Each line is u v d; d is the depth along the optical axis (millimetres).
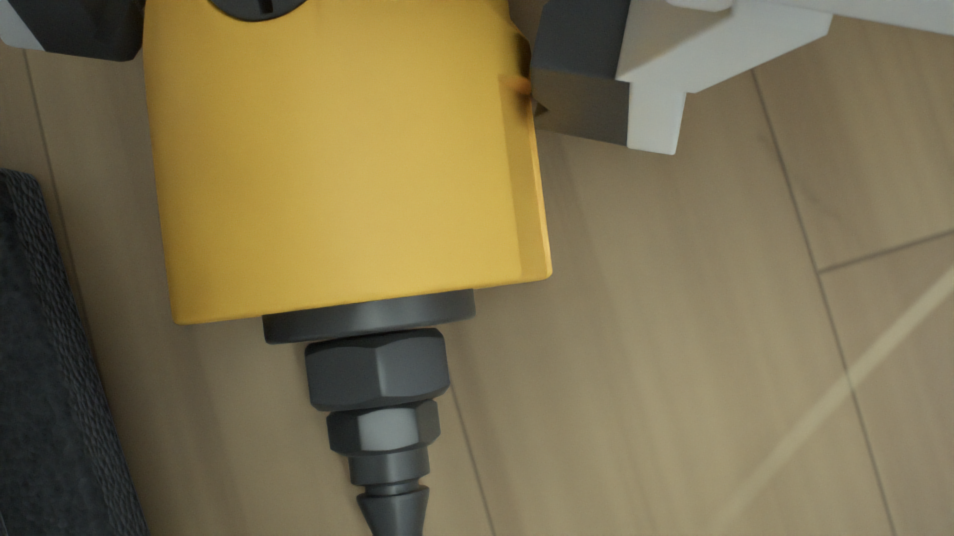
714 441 153
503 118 132
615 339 156
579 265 157
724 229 154
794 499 150
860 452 149
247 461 165
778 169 153
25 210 166
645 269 156
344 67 121
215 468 166
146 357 169
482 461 158
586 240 157
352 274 120
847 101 152
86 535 156
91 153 172
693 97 155
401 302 130
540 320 158
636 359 155
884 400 149
